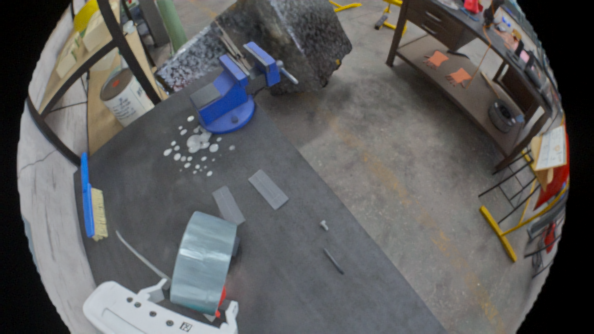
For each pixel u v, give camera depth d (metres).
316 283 0.465
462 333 0.945
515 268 1.058
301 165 0.589
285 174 0.580
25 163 0.290
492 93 1.546
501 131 1.359
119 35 0.490
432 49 1.778
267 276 0.475
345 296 0.449
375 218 1.336
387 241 1.271
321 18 1.350
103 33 0.479
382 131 1.602
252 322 0.431
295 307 0.444
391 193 1.399
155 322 0.165
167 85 1.202
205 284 0.195
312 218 0.529
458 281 1.114
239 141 0.628
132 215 0.544
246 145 0.622
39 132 0.426
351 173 1.471
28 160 0.318
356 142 1.569
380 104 1.712
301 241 0.507
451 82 1.576
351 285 0.458
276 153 0.607
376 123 1.634
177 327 0.168
